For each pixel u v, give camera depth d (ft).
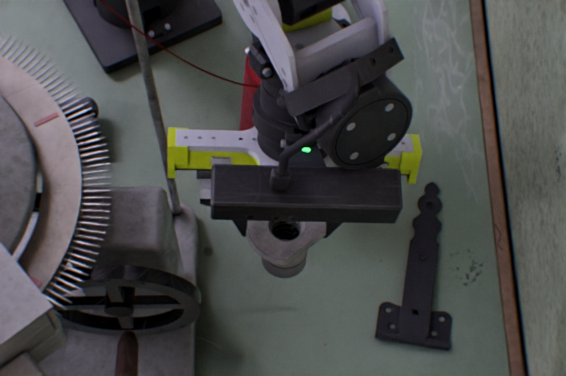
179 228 3.417
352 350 3.302
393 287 3.394
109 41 3.768
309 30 2.345
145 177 3.583
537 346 3.174
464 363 3.279
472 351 3.296
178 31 3.785
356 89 2.111
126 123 3.679
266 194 2.258
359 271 3.420
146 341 3.247
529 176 3.245
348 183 2.284
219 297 3.386
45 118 2.777
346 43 2.201
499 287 3.390
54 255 2.604
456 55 3.789
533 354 3.226
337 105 2.171
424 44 3.812
